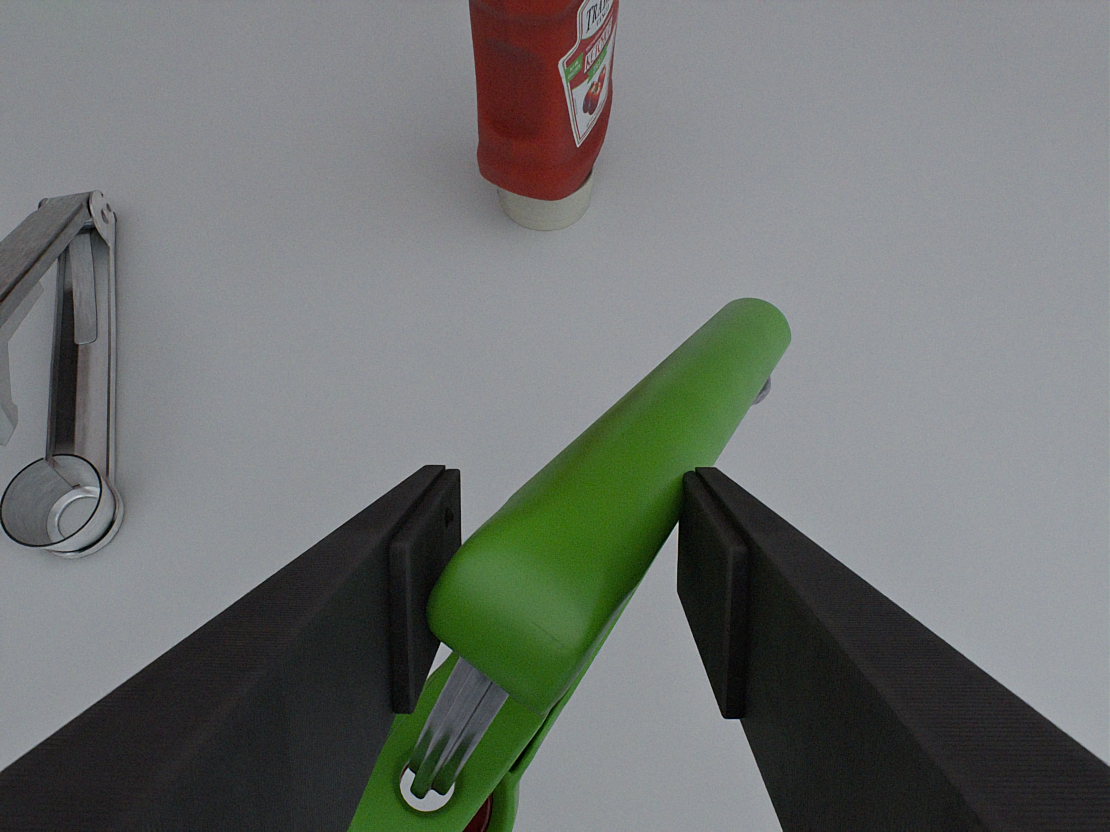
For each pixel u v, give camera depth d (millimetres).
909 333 365
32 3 459
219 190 393
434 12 465
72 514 310
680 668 290
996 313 373
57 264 357
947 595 306
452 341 355
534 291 370
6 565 299
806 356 357
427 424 335
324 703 51
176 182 395
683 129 425
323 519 313
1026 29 478
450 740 92
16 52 438
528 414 338
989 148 426
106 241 361
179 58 439
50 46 441
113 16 455
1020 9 487
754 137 424
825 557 61
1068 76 458
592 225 390
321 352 350
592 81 318
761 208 399
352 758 57
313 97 427
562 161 330
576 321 362
